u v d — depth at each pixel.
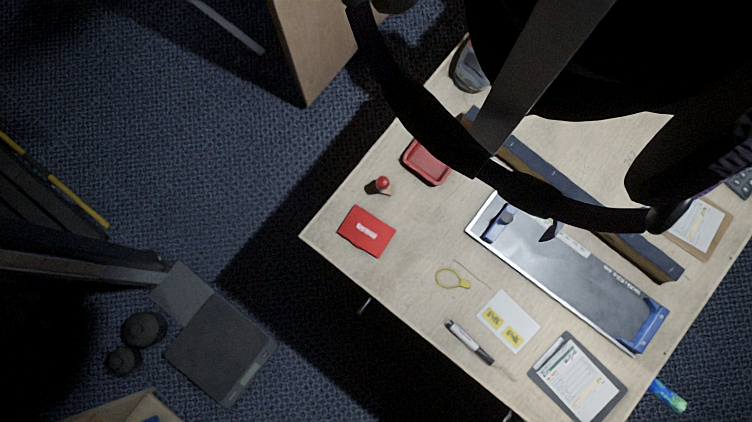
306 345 2.094
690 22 0.274
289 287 2.134
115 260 1.684
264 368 2.077
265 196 2.191
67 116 2.246
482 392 2.071
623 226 0.246
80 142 2.229
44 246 1.314
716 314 2.124
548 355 1.178
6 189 1.970
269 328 2.107
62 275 1.475
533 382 1.175
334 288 2.135
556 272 1.208
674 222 0.218
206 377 2.041
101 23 2.319
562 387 1.170
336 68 2.128
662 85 0.268
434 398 2.067
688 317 1.200
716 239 1.227
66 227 1.949
